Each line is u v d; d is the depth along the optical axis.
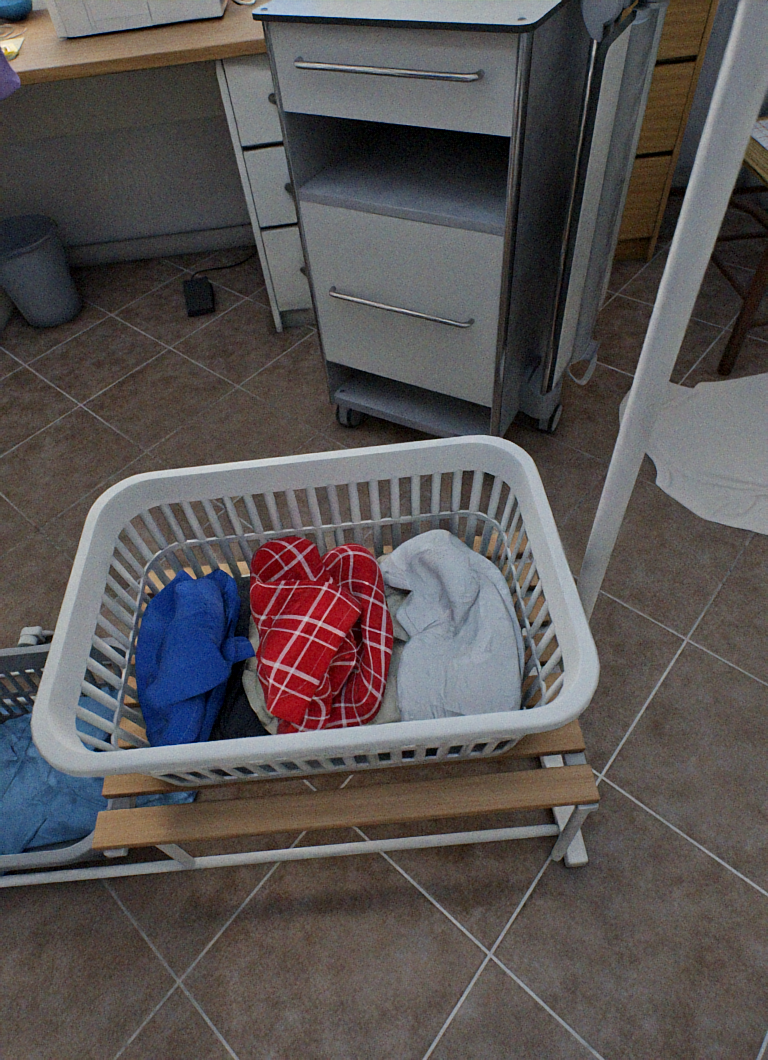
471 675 0.704
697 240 0.412
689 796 1.024
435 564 0.785
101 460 1.660
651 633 1.209
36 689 1.139
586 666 0.591
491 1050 0.850
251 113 1.497
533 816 1.027
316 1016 0.890
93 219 2.221
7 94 0.544
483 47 0.870
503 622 0.732
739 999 0.860
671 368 0.493
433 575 0.799
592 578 0.707
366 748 0.574
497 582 0.804
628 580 1.287
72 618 0.681
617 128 0.983
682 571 1.289
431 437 1.600
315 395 1.746
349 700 0.712
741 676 1.141
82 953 0.964
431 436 1.602
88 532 0.754
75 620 0.684
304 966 0.928
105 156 2.072
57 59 1.412
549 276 1.342
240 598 0.869
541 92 0.954
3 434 1.764
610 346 1.762
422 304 1.228
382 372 1.416
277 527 0.862
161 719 0.729
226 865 0.987
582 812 0.748
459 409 1.486
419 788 0.746
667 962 0.892
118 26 1.492
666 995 0.870
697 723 1.096
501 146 1.225
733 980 0.873
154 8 1.471
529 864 0.984
